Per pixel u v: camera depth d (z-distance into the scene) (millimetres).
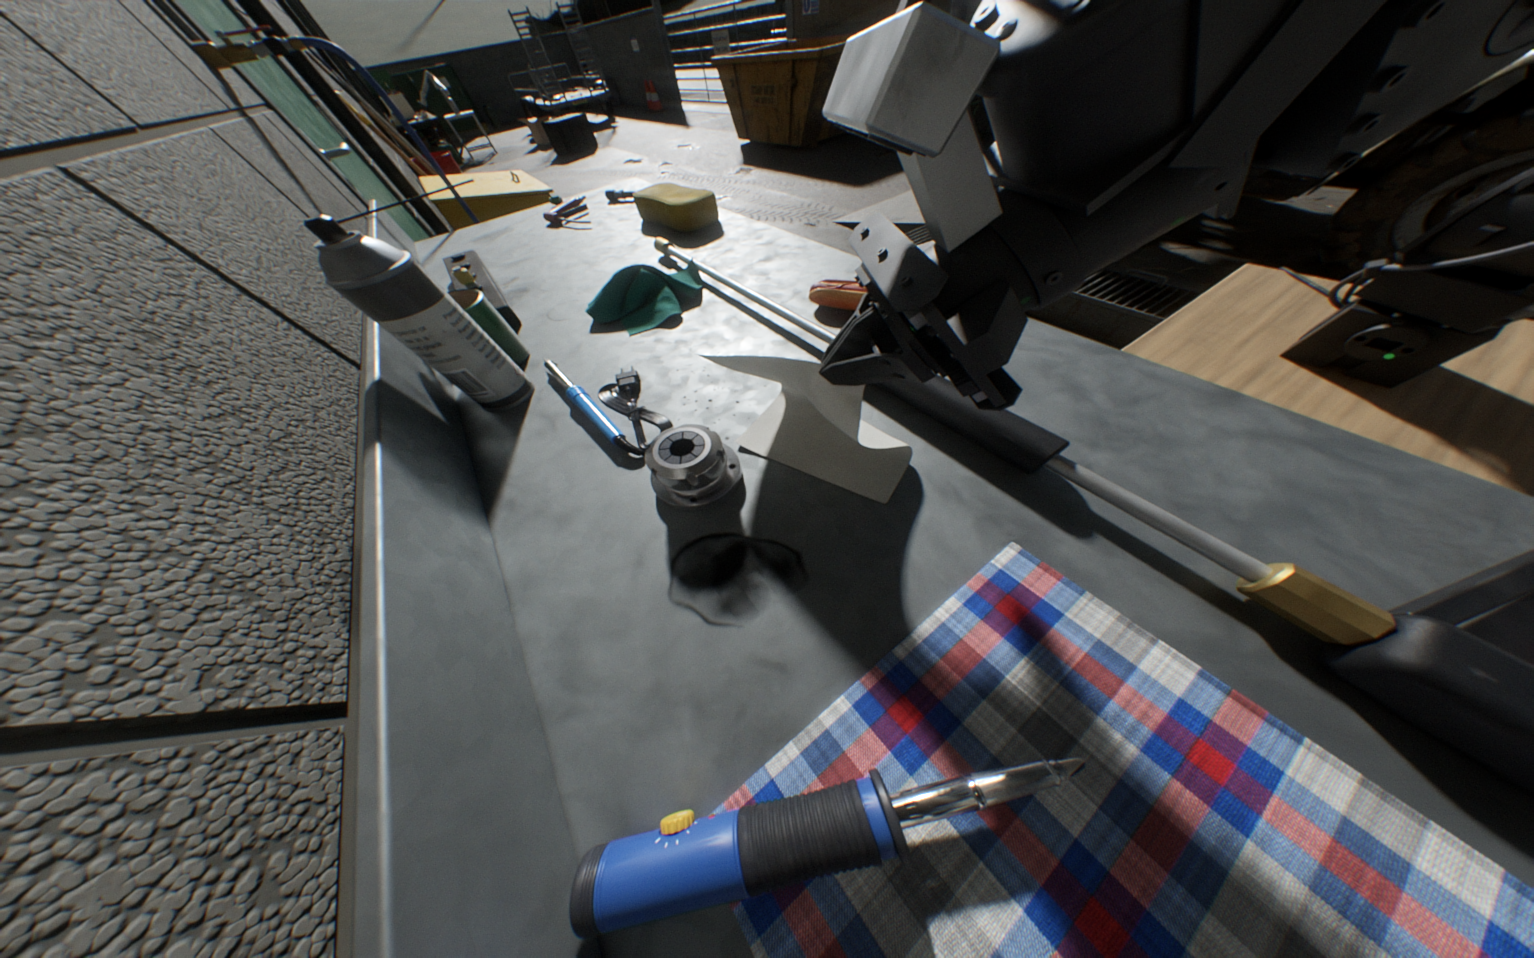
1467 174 1059
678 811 187
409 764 142
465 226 2063
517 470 354
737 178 3741
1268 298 465
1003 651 211
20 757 115
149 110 399
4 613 126
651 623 247
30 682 122
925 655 215
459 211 2007
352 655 219
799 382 243
